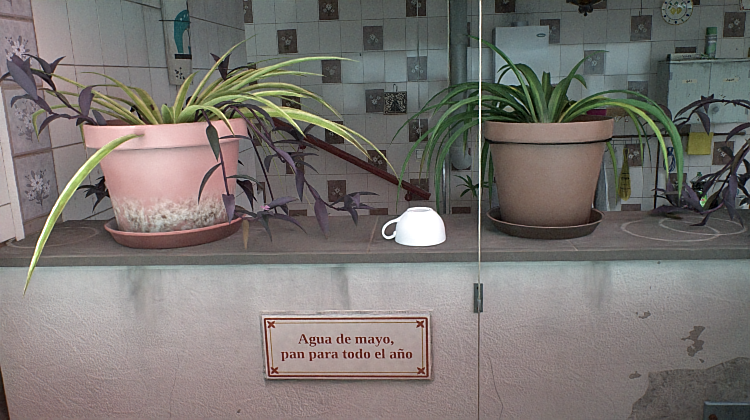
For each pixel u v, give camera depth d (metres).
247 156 3.224
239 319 1.258
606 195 4.086
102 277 1.259
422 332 1.222
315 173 4.360
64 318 1.284
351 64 4.181
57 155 1.540
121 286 1.260
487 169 4.270
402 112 4.211
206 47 2.632
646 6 3.974
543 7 4.019
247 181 1.608
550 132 1.159
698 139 4.084
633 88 4.088
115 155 1.220
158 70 2.144
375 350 1.237
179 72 2.235
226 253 1.218
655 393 1.228
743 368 1.204
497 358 1.237
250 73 1.439
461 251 1.182
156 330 1.276
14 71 1.094
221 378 1.289
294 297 1.239
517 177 1.229
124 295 1.264
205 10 2.628
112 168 1.238
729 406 1.212
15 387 1.328
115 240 1.349
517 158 1.214
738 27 3.963
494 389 1.252
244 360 1.276
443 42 4.109
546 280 1.195
